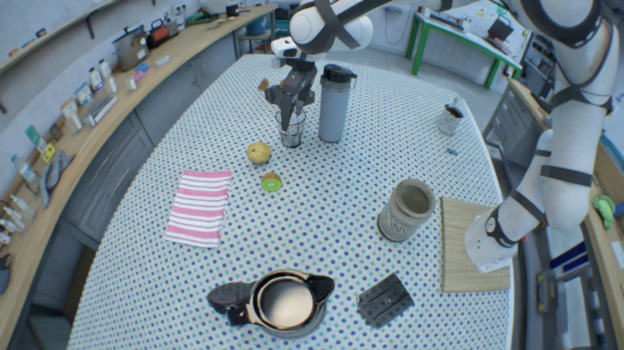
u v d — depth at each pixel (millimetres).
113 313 336
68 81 645
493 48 1921
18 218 283
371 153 700
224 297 373
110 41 865
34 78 382
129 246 474
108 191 720
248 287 413
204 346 345
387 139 742
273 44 446
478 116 2236
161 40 1210
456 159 697
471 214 537
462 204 560
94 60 799
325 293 312
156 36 1112
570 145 147
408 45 2937
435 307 402
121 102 717
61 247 712
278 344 368
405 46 3016
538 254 898
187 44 1100
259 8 1718
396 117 823
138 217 535
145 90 774
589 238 322
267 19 3195
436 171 660
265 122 784
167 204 570
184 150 702
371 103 873
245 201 587
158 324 356
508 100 1207
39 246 280
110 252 449
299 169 656
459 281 419
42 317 350
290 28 327
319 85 947
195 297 419
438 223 545
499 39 1949
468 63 2760
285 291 432
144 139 916
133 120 807
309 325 279
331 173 648
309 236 531
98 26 695
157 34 1114
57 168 431
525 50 1917
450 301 405
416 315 396
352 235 533
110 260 433
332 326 397
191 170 617
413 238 522
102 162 664
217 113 824
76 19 426
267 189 601
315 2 271
